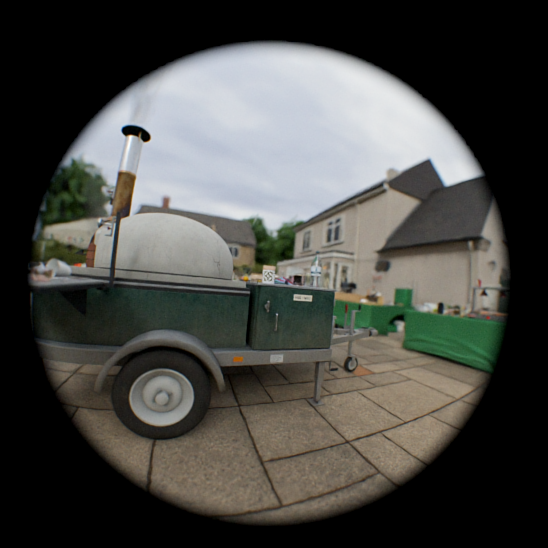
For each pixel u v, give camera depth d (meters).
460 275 5.067
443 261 5.548
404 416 1.565
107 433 1.073
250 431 1.334
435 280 5.746
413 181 8.097
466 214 5.413
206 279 1.518
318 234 12.059
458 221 5.482
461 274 5.044
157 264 1.417
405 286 6.706
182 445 1.124
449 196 7.025
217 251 1.737
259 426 1.396
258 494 0.852
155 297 1.351
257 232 25.669
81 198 11.319
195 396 1.192
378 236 7.931
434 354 3.463
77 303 1.016
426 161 8.468
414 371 2.617
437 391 2.001
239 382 2.048
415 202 8.242
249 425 1.397
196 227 1.676
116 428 1.143
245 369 2.385
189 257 1.524
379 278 7.474
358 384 2.189
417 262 6.348
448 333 3.066
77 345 1.159
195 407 1.187
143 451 1.013
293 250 16.717
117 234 1.215
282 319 1.576
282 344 1.580
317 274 1.794
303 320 1.636
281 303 1.570
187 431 1.175
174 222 1.570
